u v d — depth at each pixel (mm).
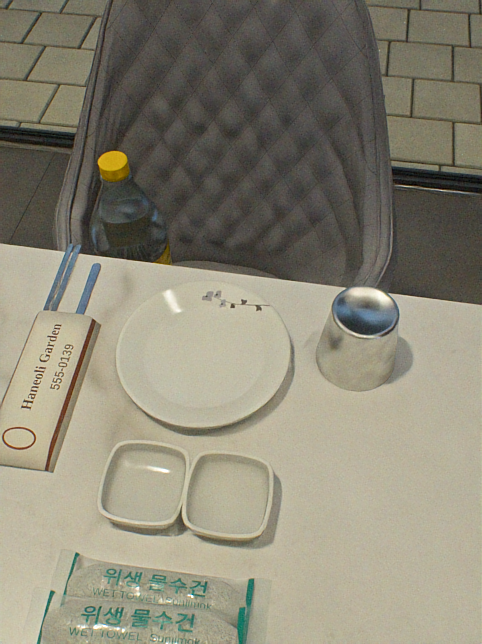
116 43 832
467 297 1554
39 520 523
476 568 495
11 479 544
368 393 583
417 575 493
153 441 534
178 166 941
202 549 508
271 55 802
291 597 486
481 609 478
